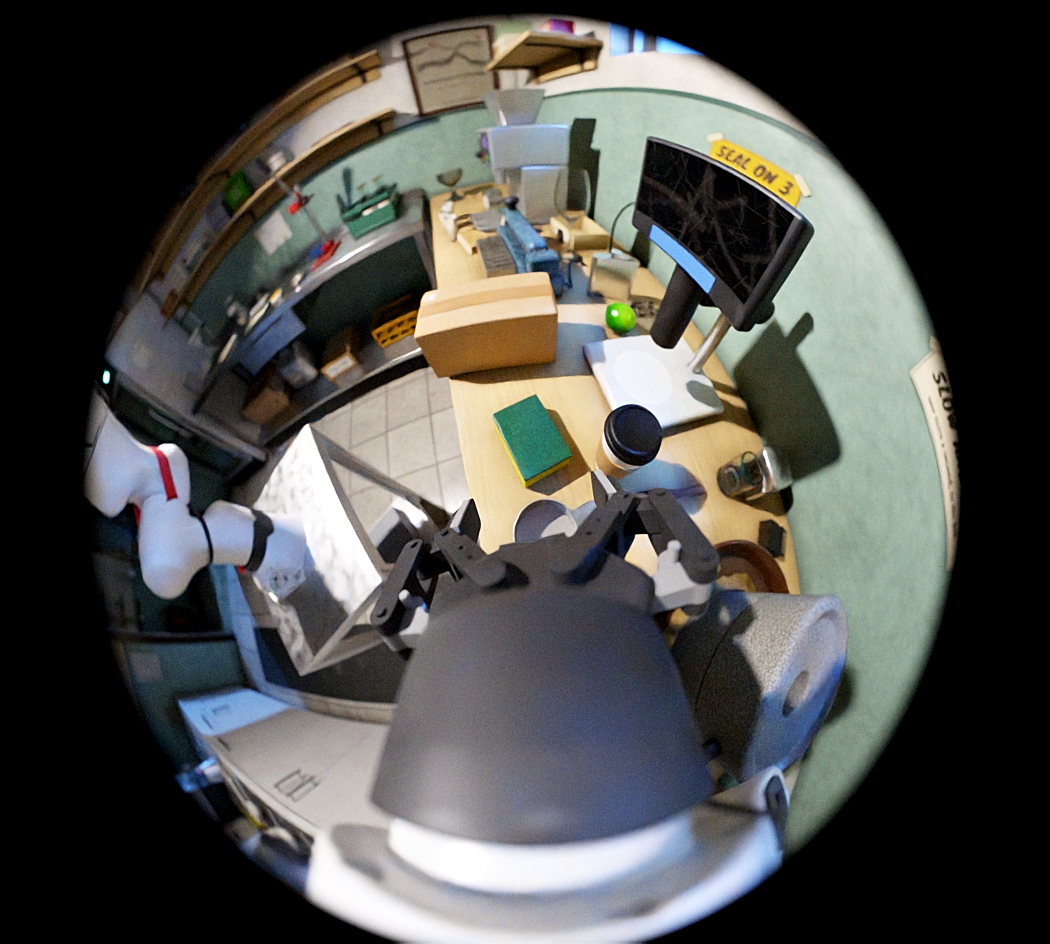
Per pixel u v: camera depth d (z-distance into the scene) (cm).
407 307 129.2
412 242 101.8
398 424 136.4
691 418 32.6
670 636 25.1
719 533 29.9
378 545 93.2
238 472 125.3
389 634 8.1
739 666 13.0
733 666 13.7
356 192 57.1
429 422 134.9
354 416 141.6
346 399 146.4
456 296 31.0
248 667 96.0
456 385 38.7
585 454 34.3
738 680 12.1
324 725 72.3
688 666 19.6
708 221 9.6
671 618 26.1
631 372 34.7
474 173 71.7
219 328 64.3
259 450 133.0
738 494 31.1
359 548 41.2
